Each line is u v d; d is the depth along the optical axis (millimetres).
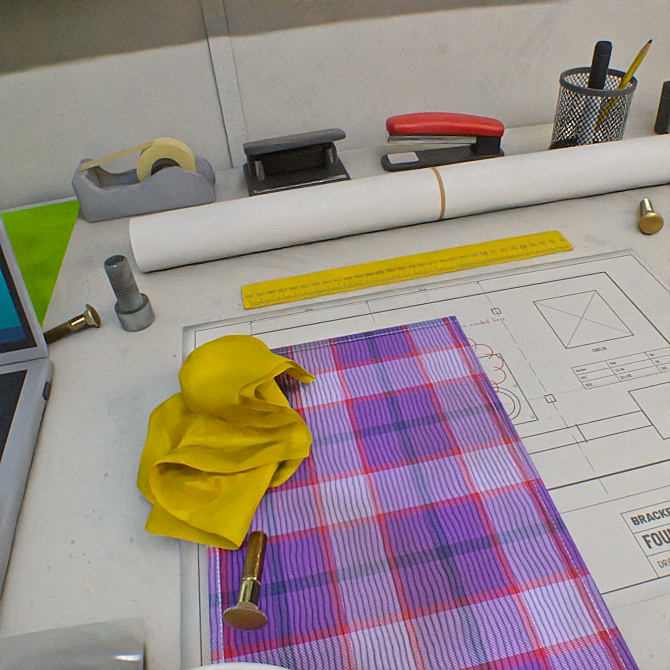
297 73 658
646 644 270
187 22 599
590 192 580
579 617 279
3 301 419
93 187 607
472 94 713
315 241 565
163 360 454
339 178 625
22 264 580
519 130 732
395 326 456
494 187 552
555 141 637
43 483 372
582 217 565
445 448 365
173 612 302
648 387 393
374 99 696
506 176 552
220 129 685
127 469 376
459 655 271
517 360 424
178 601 307
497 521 324
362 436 378
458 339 440
